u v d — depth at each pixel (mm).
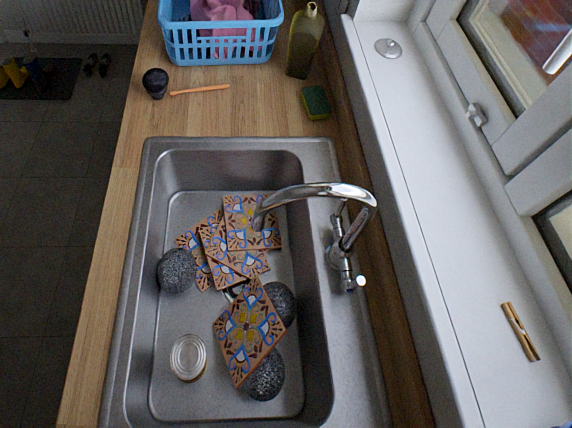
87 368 704
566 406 509
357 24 1038
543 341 564
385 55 954
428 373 640
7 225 1701
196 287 989
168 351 896
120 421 655
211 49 1169
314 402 779
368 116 848
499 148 704
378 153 792
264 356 810
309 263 883
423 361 656
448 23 873
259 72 1220
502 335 568
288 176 1094
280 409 834
